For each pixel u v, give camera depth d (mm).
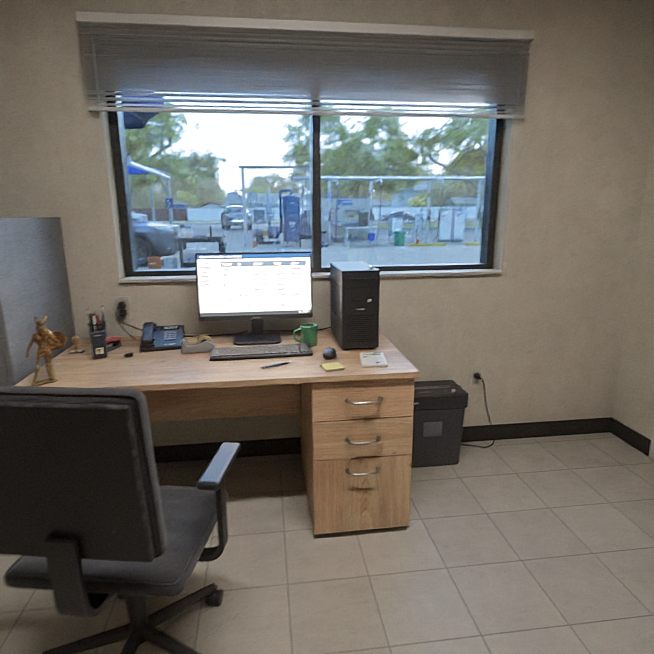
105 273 2374
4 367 1796
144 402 1005
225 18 2129
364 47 2264
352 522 2004
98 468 1016
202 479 1228
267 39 2199
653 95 2516
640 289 2684
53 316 2160
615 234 2670
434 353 2697
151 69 2155
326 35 2253
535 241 2620
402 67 2297
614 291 2750
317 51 2231
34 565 1223
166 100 2203
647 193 2611
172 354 2109
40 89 2156
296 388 2439
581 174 2565
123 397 991
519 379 2803
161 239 12530
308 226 19018
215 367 1927
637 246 2695
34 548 1103
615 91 2486
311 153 2474
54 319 2169
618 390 2882
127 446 992
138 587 1169
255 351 2071
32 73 2138
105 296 2399
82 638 1442
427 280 2593
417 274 2552
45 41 2116
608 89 2479
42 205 2267
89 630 1578
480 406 2812
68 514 1062
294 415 2676
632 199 2635
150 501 1068
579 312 2753
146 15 2088
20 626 1595
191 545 1298
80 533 1077
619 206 2635
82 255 2341
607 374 2871
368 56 2257
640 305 2688
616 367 2868
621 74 2470
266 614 1636
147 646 1518
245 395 2413
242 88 2227
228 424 2639
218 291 2243
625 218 2655
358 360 2006
